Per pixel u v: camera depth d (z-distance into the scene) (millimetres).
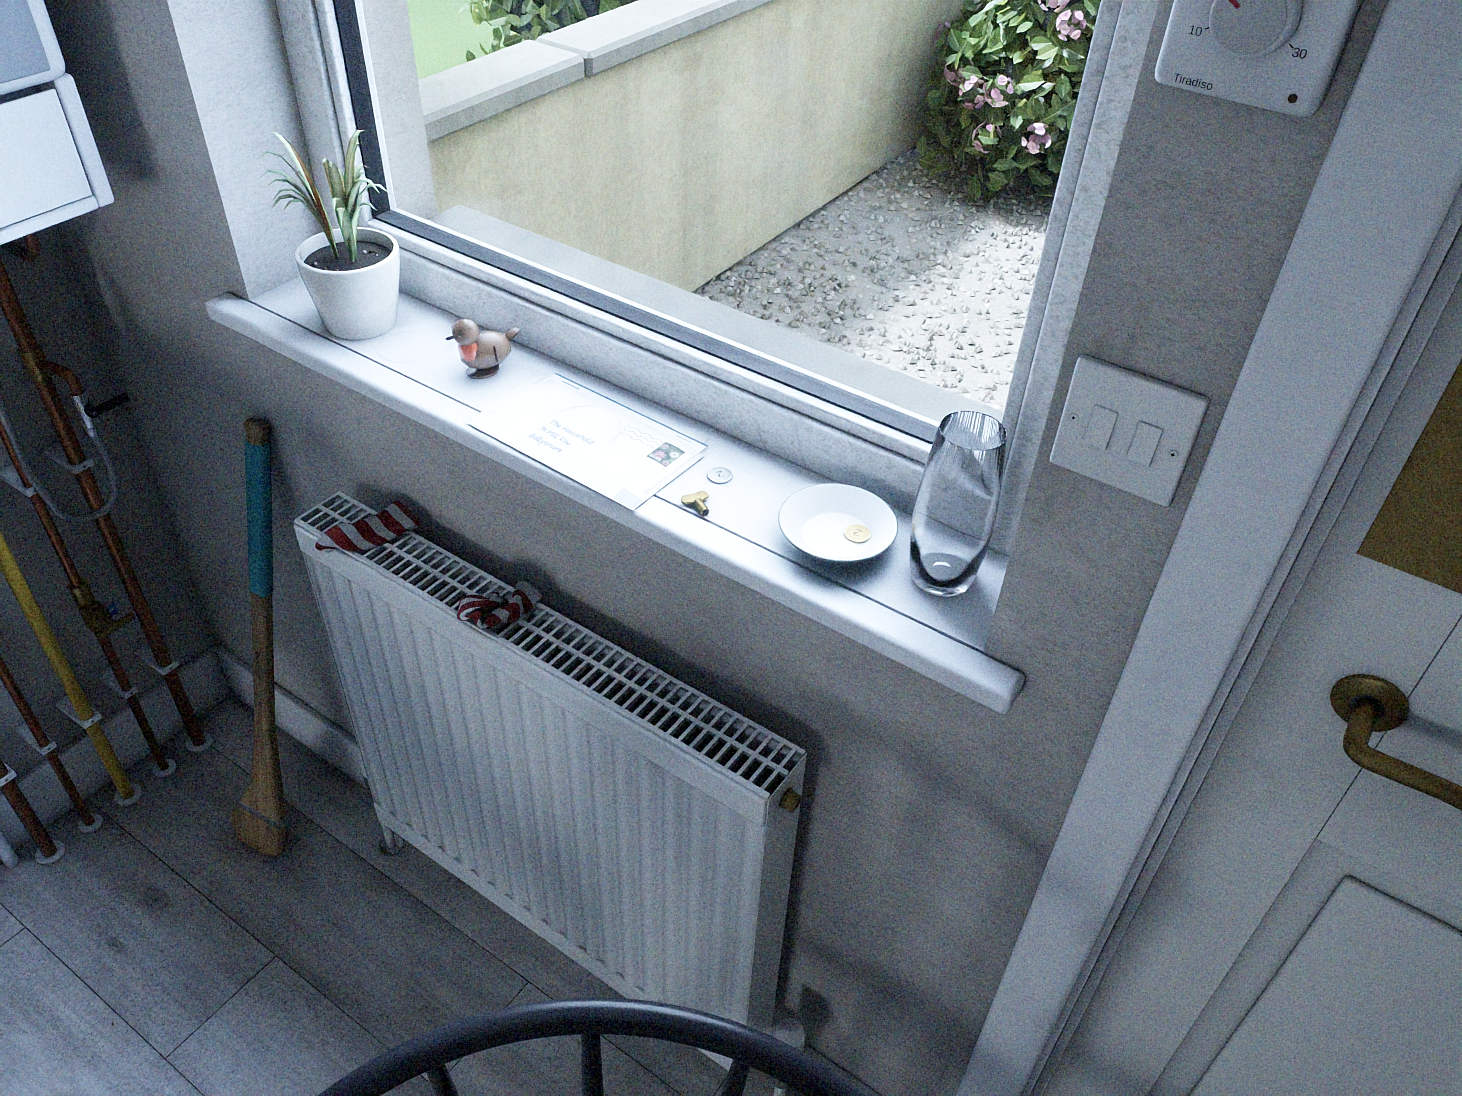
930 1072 1374
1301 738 898
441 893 1808
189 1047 1612
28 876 1805
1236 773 954
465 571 1286
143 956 1711
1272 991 1078
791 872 1310
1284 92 576
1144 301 699
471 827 1525
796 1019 1398
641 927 1392
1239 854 1001
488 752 1364
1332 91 581
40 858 1823
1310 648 850
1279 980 1065
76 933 1735
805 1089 817
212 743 2014
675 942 1349
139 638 1891
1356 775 887
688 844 1202
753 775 1082
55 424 1542
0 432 1484
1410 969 967
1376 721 843
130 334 1557
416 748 1498
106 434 1689
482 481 1243
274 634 1852
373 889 1809
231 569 1807
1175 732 847
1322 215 600
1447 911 922
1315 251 612
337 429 1367
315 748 1991
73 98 1172
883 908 1238
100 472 1706
